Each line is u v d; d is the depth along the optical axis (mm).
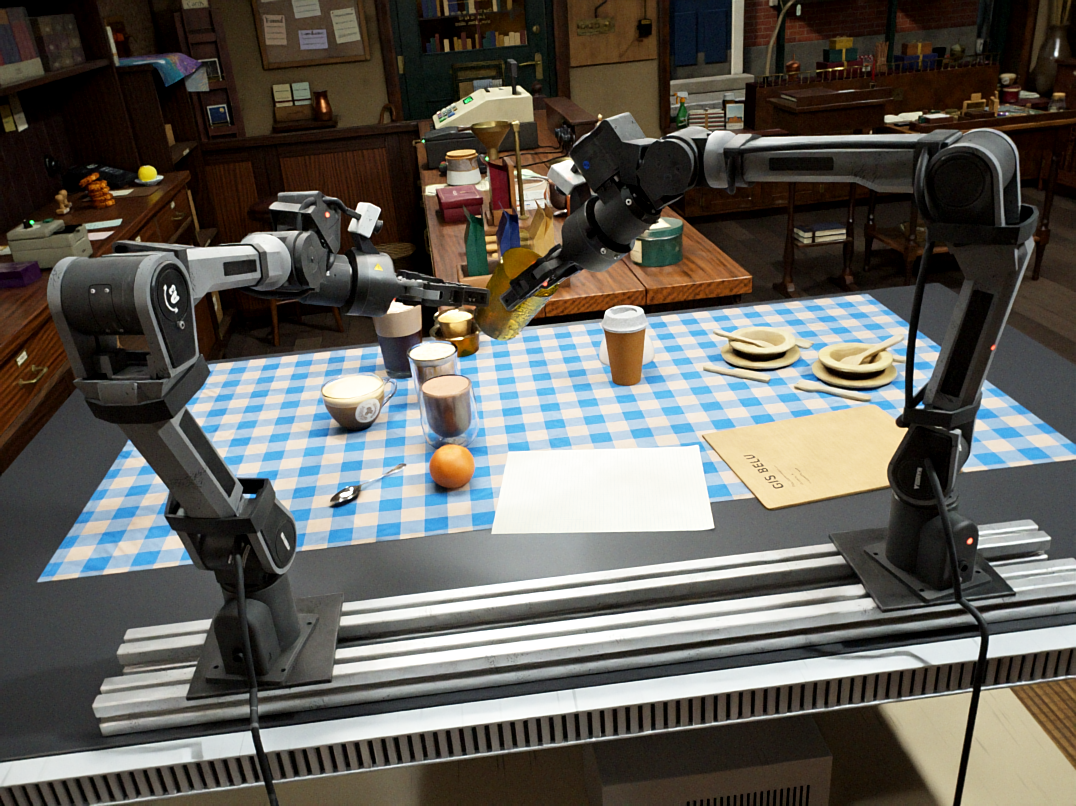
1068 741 1924
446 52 5631
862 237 5313
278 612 896
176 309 693
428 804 1625
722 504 1188
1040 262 4405
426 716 892
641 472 1275
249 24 5384
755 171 884
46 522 1281
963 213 773
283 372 1712
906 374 844
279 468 1370
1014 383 1437
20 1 3403
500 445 1381
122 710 884
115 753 880
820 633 928
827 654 925
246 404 1592
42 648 1029
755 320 1765
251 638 863
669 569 1004
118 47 4511
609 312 1507
